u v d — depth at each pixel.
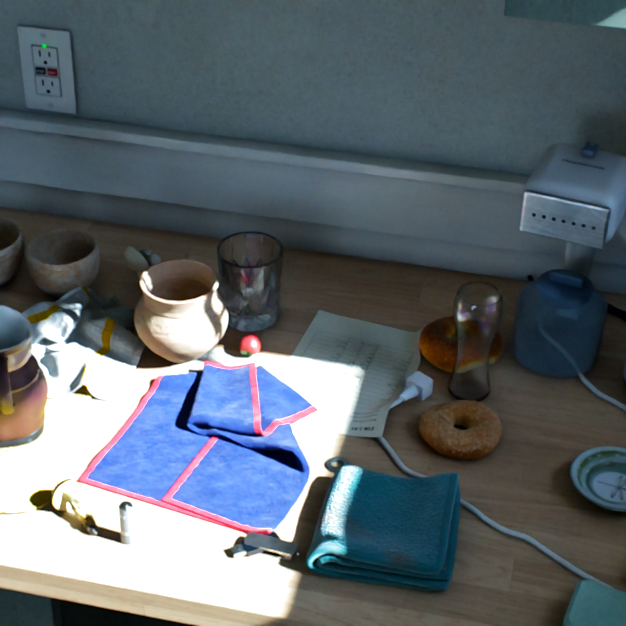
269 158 1.696
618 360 1.605
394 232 1.734
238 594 1.295
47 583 1.324
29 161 1.802
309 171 1.711
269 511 1.381
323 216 1.745
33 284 1.714
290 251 1.786
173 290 1.611
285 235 1.788
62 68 1.713
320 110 1.670
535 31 1.549
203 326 1.533
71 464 1.434
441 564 1.284
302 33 1.616
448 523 1.326
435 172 1.656
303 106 1.672
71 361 1.551
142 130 1.731
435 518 1.337
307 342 1.623
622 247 1.671
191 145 1.711
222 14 1.626
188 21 1.642
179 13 1.639
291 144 1.707
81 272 1.648
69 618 1.429
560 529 1.373
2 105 1.774
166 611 1.307
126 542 1.343
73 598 1.328
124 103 1.729
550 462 1.456
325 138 1.691
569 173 1.439
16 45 1.717
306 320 1.660
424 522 1.339
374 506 1.366
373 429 1.484
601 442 1.484
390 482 1.394
